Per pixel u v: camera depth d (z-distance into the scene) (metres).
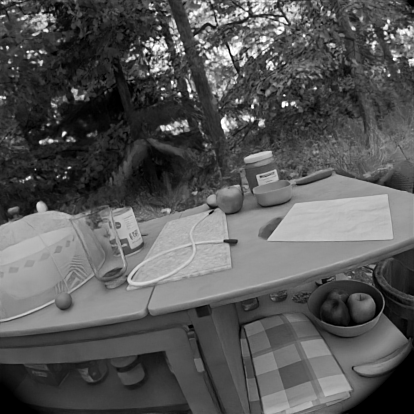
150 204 3.870
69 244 0.515
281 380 0.513
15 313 0.420
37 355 0.389
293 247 0.399
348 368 0.489
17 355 0.395
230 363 0.400
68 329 0.366
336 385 0.447
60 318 0.387
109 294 0.429
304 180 0.735
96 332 0.375
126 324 0.368
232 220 0.624
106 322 0.357
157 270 0.462
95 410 0.400
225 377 0.370
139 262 0.537
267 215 0.583
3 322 0.414
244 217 0.619
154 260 0.511
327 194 0.592
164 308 0.346
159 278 0.416
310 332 0.620
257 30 1.972
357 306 0.576
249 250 0.438
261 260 0.392
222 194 0.662
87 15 3.231
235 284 0.349
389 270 0.702
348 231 0.385
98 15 2.930
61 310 0.414
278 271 0.347
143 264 0.503
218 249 0.472
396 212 0.387
